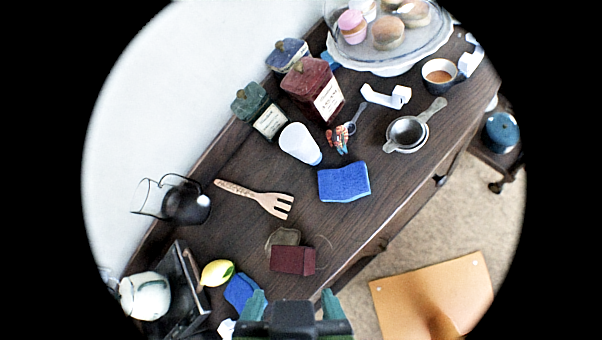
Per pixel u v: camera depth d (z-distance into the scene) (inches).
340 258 14.48
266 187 19.90
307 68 15.14
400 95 14.12
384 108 16.50
